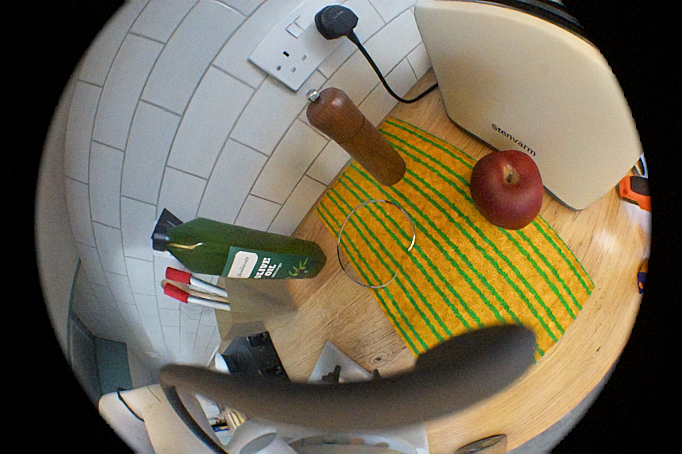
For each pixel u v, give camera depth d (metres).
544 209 0.130
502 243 0.161
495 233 0.168
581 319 0.059
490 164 0.117
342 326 0.276
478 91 0.119
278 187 0.308
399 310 0.224
